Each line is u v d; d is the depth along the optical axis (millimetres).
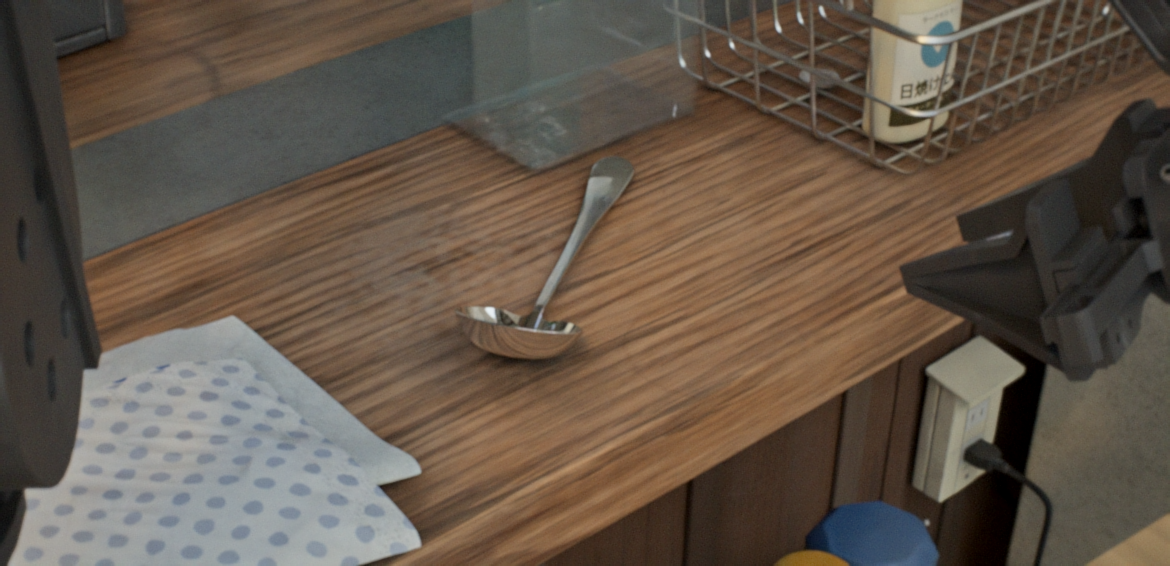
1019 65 996
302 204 841
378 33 1025
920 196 855
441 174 868
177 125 915
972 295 578
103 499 612
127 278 780
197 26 1037
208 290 772
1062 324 495
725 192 855
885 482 1459
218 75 975
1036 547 1507
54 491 615
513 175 867
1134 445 1379
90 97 951
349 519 607
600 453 675
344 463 637
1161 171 528
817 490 1383
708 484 1258
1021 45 1022
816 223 829
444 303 765
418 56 991
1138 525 1404
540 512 662
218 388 680
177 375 684
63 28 983
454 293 772
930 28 859
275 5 1064
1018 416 1589
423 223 825
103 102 945
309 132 908
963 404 1408
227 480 619
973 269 573
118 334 740
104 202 842
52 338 228
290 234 815
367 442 668
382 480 643
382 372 719
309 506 609
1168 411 1339
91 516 602
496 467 665
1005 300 569
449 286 777
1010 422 1582
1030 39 1031
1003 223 621
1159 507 1379
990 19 824
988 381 1404
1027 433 1619
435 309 760
